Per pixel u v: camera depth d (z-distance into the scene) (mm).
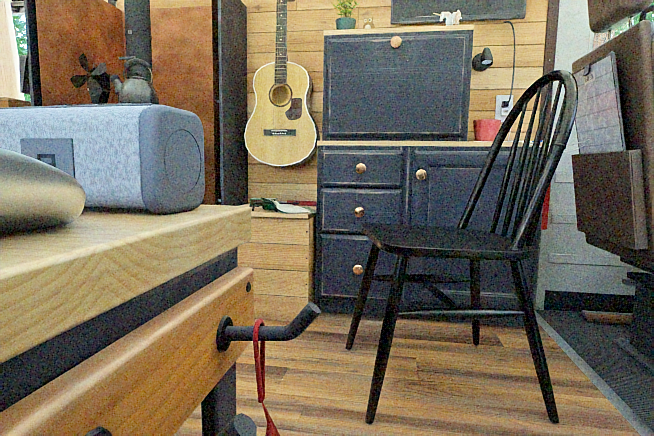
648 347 1386
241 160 1951
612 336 1597
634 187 1135
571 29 1733
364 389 1187
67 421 140
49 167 183
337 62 1617
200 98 2003
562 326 1691
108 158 268
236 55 1846
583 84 1325
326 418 1047
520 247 1023
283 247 1662
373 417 1019
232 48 1799
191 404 228
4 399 134
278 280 1683
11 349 132
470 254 988
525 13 1693
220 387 312
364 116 1624
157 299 220
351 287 1715
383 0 1844
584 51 1735
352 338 1418
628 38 1121
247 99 2001
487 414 1075
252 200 1900
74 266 157
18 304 134
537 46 1762
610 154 1224
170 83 2020
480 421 1045
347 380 1236
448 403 1123
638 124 1124
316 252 1743
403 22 1776
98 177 272
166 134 268
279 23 1803
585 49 1733
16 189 173
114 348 177
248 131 1865
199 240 257
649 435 997
